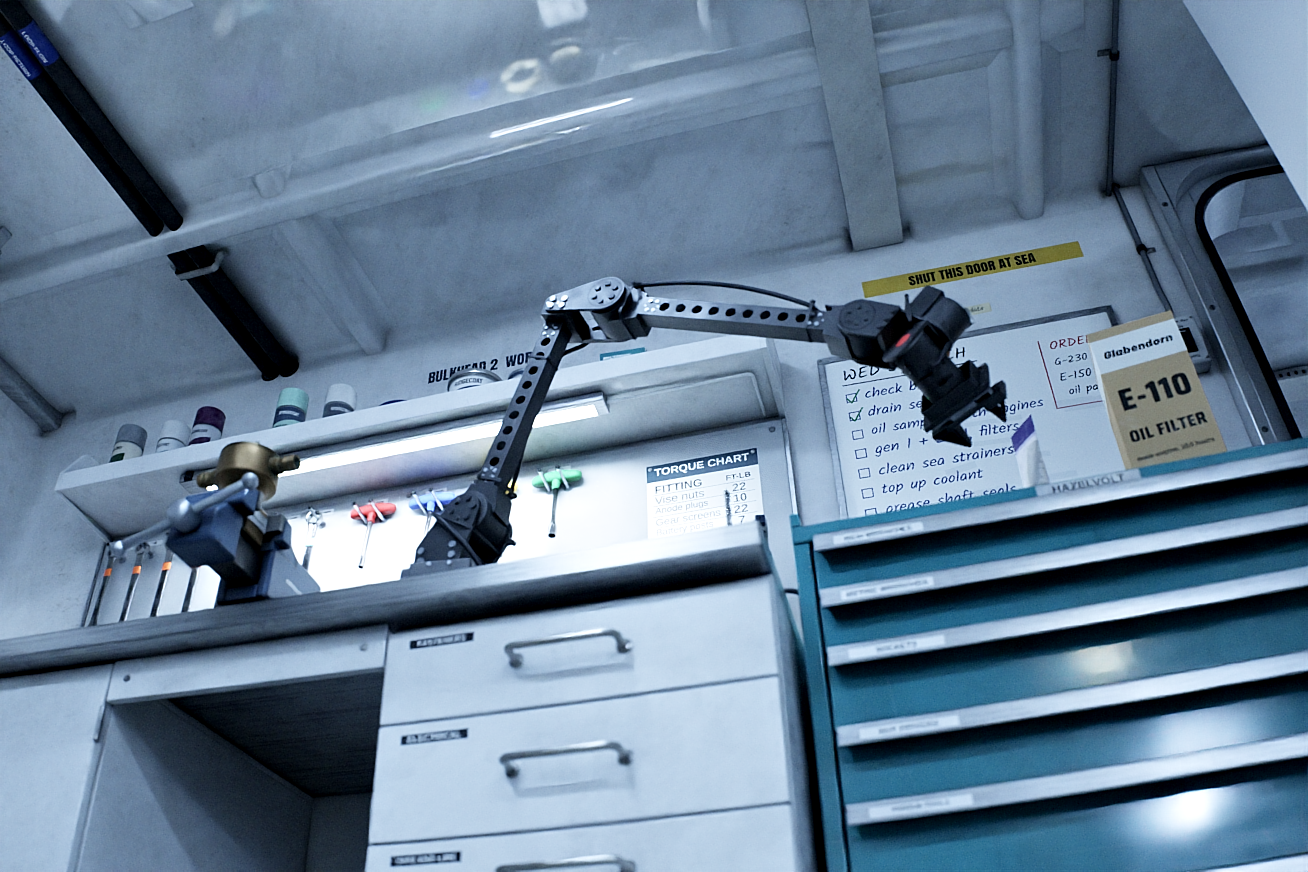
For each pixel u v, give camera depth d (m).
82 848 1.350
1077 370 2.012
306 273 2.399
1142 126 2.118
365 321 2.478
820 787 1.250
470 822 1.216
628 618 1.313
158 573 2.327
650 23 1.936
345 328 2.542
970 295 2.190
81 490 2.297
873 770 1.248
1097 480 1.369
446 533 1.541
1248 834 1.091
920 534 1.404
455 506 1.563
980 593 1.335
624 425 2.158
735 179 2.226
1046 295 2.139
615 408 2.116
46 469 2.660
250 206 2.198
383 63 1.986
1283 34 1.364
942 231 2.302
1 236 2.250
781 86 2.006
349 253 2.357
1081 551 1.293
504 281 2.441
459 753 1.269
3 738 1.462
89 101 1.980
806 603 1.388
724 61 1.999
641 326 1.694
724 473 2.081
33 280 2.319
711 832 1.139
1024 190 2.200
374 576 2.185
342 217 2.279
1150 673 1.220
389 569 2.165
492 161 2.124
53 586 2.420
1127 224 2.186
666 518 2.059
